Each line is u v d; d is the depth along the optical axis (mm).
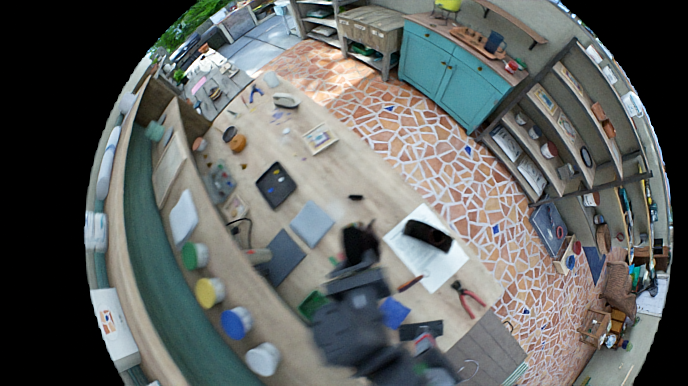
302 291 778
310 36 1655
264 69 1743
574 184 1236
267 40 1772
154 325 170
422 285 785
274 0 1340
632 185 459
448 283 787
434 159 1718
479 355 1111
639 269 1109
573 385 1614
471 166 1722
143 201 283
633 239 598
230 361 321
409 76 1565
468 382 1102
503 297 1686
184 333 249
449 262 789
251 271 365
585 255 1716
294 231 786
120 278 63
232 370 304
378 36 1138
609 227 970
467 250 792
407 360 211
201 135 777
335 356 181
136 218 232
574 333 1679
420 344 560
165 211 363
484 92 1113
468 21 780
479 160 1725
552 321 1682
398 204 794
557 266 1648
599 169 800
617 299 1175
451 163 1721
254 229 783
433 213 795
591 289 1704
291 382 355
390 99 1735
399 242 789
